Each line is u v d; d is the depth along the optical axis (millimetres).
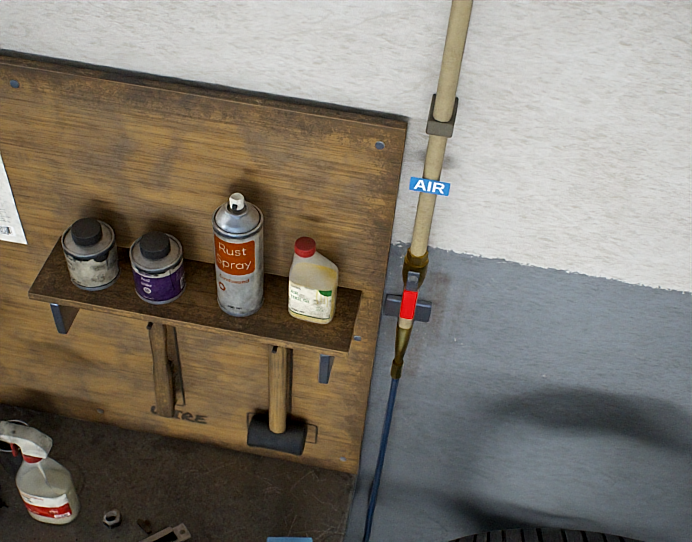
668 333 1286
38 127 1180
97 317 1473
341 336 1237
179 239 1292
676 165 1069
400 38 1012
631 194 1114
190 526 1601
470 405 1508
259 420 1561
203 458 1696
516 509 1731
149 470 1672
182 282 1258
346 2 992
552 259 1222
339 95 1087
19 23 1098
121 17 1063
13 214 1318
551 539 1219
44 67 1110
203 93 1093
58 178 1245
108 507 1616
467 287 1295
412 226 1226
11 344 1583
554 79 1014
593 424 1481
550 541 1217
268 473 1683
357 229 1208
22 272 1421
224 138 1133
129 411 1677
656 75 986
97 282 1253
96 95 1121
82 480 1649
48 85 1124
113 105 1128
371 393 1537
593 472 1586
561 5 946
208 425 1660
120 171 1212
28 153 1220
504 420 1521
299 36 1036
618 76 996
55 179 1248
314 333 1237
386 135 1081
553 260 1223
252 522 1613
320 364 1249
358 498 1818
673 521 1656
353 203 1174
